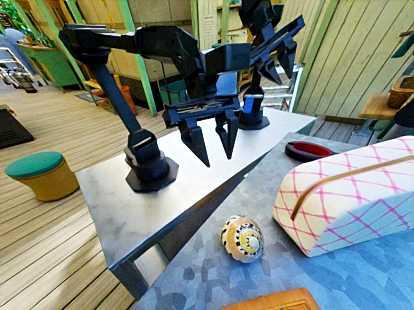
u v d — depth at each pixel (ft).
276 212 1.140
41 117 11.122
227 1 8.295
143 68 8.881
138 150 1.857
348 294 0.939
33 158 5.241
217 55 0.673
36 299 3.623
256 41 1.606
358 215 0.787
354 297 0.932
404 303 0.930
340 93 7.236
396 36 6.032
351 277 0.989
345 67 6.845
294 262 1.036
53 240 4.484
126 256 1.456
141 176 2.010
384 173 0.879
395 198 0.802
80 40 1.326
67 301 3.508
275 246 1.104
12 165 5.031
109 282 3.619
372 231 0.910
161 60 1.161
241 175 2.250
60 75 14.870
